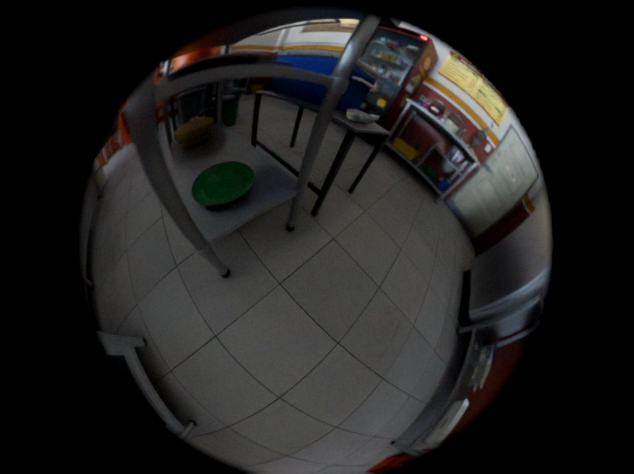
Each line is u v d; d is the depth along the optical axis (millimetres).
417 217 1075
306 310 526
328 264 640
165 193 127
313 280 589
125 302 220
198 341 343
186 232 212
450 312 730
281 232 646
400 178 1340
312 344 470
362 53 609
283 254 603
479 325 476
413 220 1027
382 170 1268
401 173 1434
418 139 1473
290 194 442
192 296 411
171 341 288
